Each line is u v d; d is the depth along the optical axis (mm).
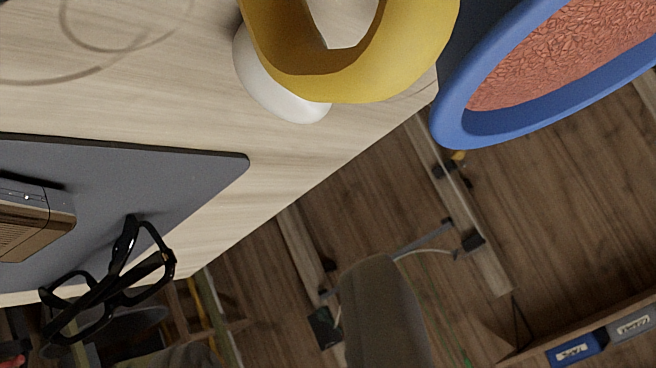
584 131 1992
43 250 366
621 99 1917
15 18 189
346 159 473
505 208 2161
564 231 2034
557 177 2048
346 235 2593
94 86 245
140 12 216
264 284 2896
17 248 286
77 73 232
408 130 2166
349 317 99
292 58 164
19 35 198
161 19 225
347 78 148
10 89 221
